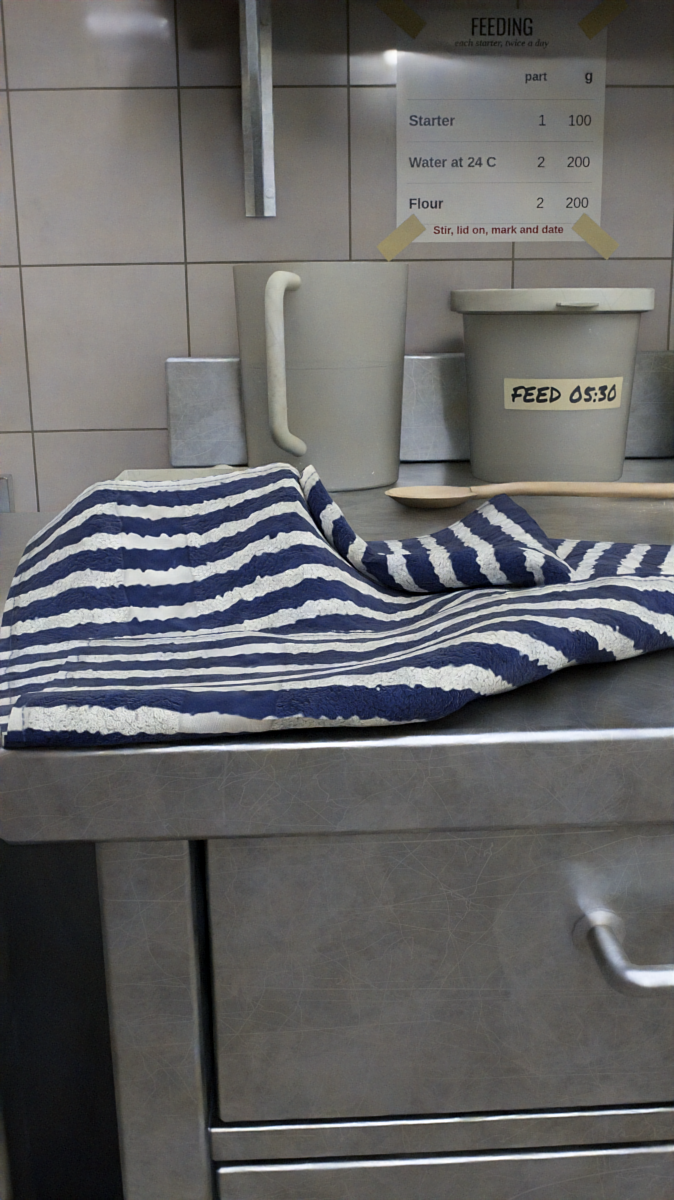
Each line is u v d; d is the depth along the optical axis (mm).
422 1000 463
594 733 404
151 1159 474
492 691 417
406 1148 483
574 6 1000
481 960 460
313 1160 485
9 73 993
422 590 549
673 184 1042
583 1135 485
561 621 446
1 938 639
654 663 472
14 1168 650
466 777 403
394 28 998
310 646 463
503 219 1042
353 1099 474
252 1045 465
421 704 398
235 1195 484
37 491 1089
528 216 1043
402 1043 468
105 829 402
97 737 382
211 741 399
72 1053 829
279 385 834
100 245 1034
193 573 535
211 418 1039
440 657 411
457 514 805
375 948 456
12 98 999
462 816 407
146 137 1012
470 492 838
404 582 544
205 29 992
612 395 898
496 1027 468
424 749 399
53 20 984
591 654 447
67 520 555
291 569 524
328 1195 486
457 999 464
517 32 1002
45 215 1025
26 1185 677
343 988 460
